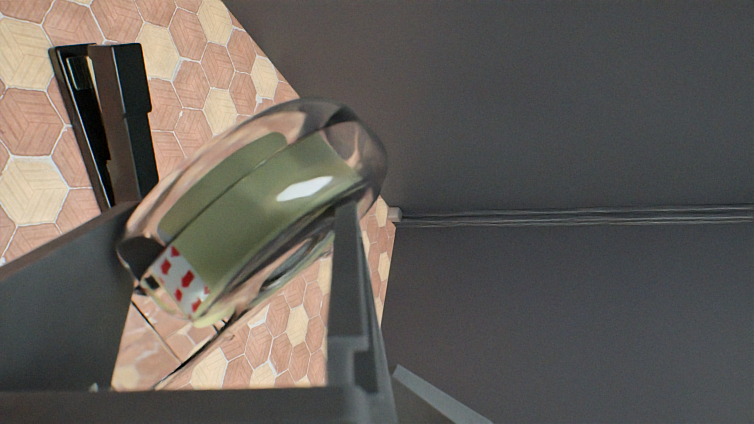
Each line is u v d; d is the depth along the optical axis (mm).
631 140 581
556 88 523
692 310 650
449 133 626
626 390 639
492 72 517
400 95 574
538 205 758
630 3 416
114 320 110
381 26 484
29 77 321
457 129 616
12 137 311
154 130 411
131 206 121
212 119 473
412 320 785
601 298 697
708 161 593
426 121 611
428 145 658
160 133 417
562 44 468
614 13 427
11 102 311
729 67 460
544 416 661
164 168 420
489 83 532
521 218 769
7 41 309
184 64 442
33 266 82
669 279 676
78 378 95
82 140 346
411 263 828
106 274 107
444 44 492
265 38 524
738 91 484
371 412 104
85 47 346
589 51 470
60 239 94
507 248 779
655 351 646
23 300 79
